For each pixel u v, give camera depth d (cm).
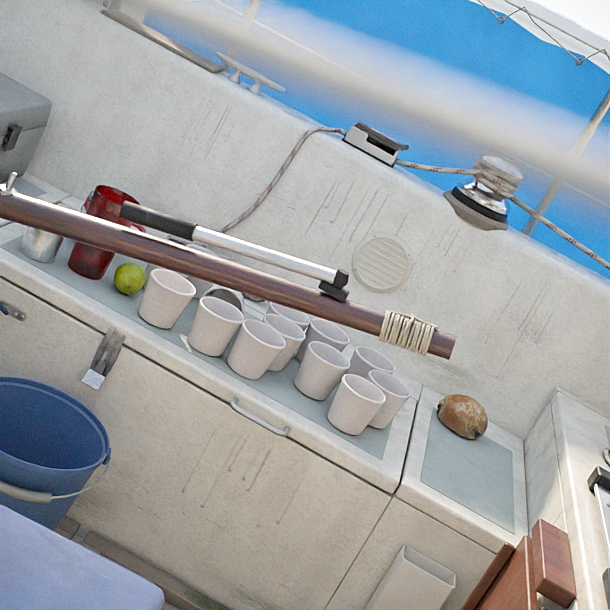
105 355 175.2
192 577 185.7
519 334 216.7
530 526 181.8
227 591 185.1
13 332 179.7
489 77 239.8
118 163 218.3
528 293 215.7
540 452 201.3
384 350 219.4
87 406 180.7
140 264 203.1
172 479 181.4
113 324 175.5
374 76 11.5
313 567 180.6
